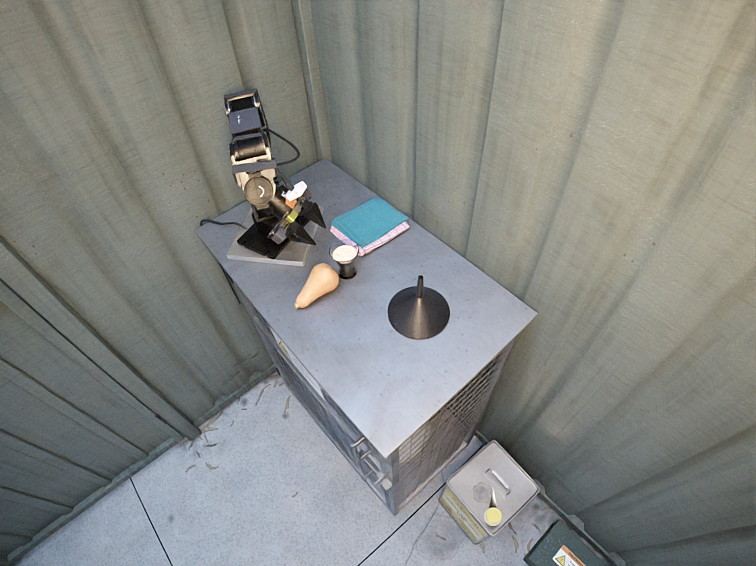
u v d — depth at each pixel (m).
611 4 0.510
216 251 1.083
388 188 1.208
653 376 0.819
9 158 0.763
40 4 0.668
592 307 0.863
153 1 0.796
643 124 0.553
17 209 0.825
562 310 0.913
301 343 0.900
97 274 1.060
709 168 0.517
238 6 0.925
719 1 0.402
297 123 1.240
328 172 1.273
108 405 1.346
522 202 0.834
